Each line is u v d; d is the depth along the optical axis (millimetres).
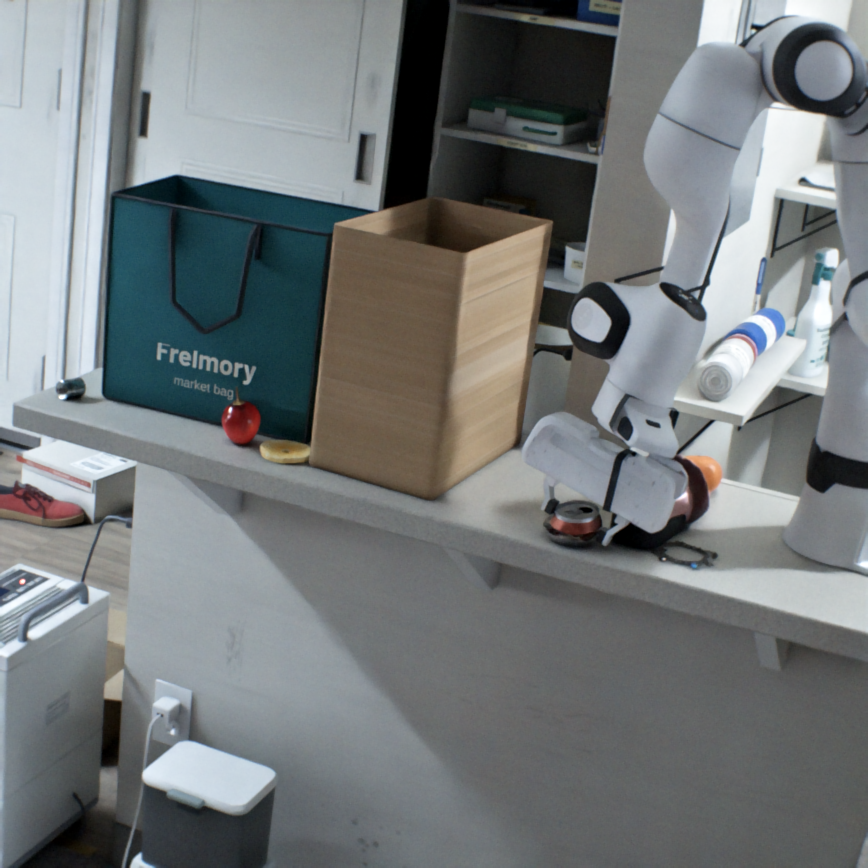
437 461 2102
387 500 2102
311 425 2264
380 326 2088
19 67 4322
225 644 2604
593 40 4507
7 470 4496
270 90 4086
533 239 2222
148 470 2576
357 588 2479
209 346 2265
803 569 2045
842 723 2226
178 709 2659
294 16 4009
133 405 2334
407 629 2463
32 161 4386
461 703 2459
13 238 4471
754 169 2726
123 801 2776
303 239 2173
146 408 2329
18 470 4506
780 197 3039
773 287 3286
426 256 2036
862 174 1928
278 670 2576
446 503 2117
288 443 2236
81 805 2837
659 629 2300
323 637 2526
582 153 4078
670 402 1961
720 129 1901
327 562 2488
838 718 2227
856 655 1891
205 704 2651
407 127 4530
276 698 2591
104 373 2334
